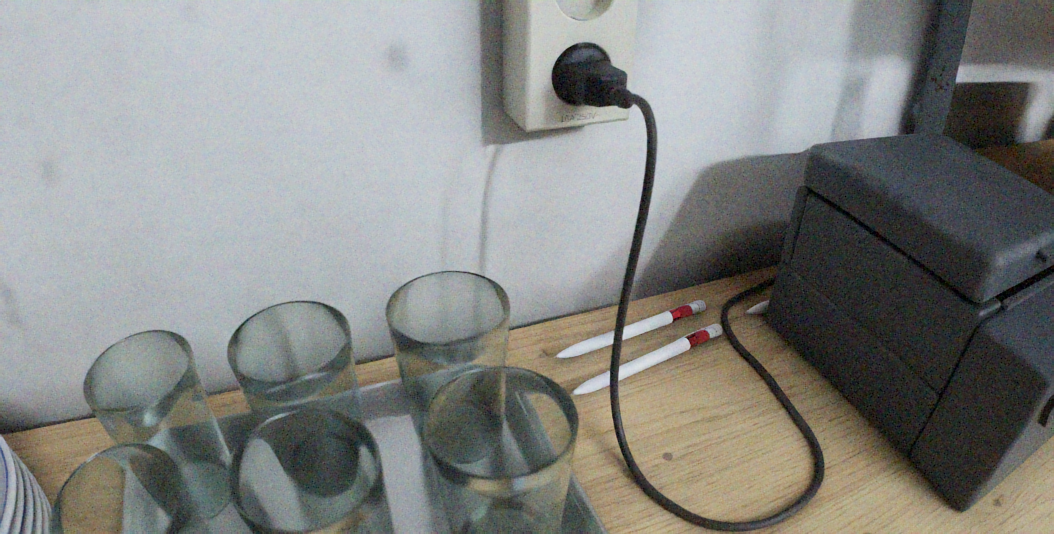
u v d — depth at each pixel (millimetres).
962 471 304
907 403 346
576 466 359
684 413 397
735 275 565
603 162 441
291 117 338
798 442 372
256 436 358
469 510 329
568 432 383
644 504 335
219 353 398
